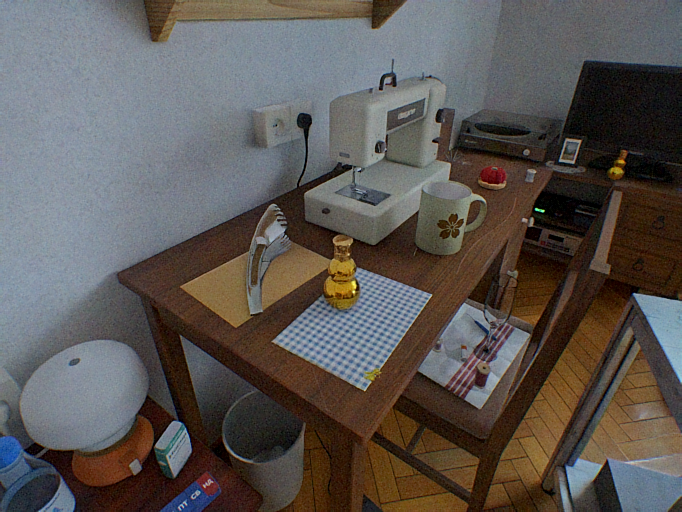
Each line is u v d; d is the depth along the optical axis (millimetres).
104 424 556
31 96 562
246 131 906
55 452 683
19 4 522
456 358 944
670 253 1639
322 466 1172
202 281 709
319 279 719
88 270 707
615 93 1694
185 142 786
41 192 609
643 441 1253
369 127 733
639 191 1612
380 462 1185
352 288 621
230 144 880
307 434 1259
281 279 717
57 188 626
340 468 565
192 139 797
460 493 930
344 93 1166
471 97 2092
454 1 1573
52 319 682
